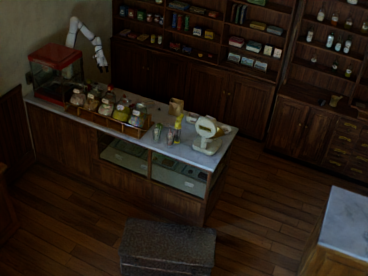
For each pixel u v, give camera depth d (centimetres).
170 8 462.3
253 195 442.4
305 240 397.7
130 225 352.4
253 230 403.7
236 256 377.1
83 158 408.4
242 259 374.8
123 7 495.2
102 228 389.2
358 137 431.4
